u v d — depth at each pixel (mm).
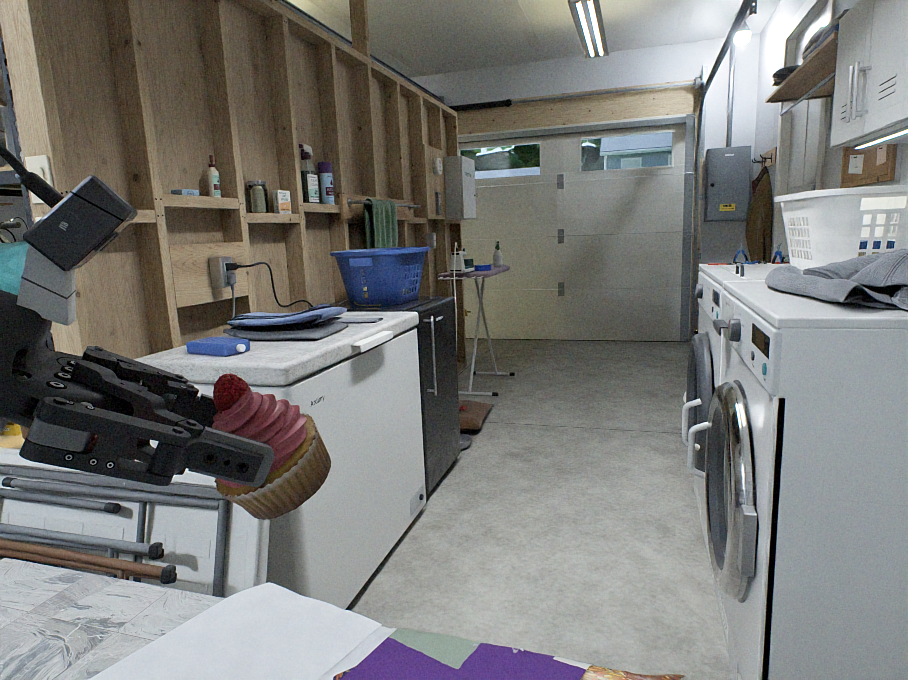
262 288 2445
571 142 5679
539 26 4706
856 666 1120
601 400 3925
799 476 1088
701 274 2264
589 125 5556
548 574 1981
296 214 2526
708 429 1642
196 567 1452
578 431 3350
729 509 1252
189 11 2028
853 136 1923
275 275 2531
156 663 641
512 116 5848
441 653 634
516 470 2845
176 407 350
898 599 1076
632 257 5707
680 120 5321
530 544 2173
